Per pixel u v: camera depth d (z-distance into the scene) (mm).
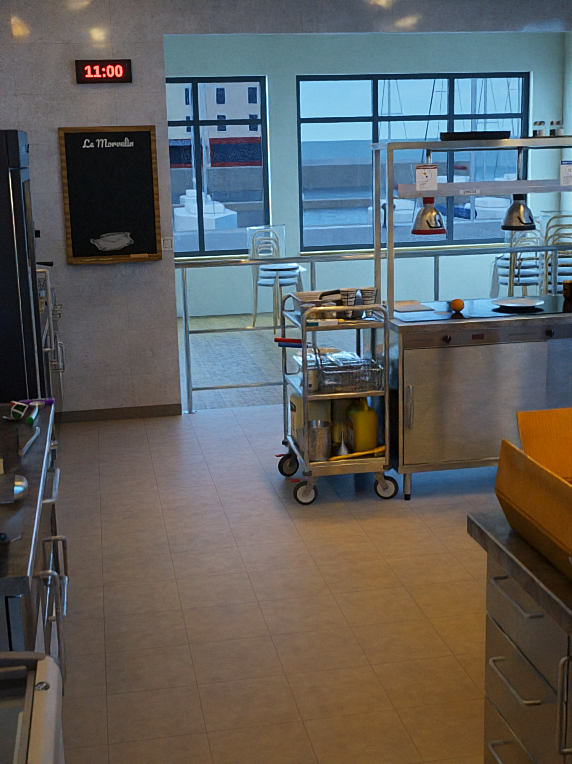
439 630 3868
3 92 6459
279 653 3726
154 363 6980
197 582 4352
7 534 2417
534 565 2164
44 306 5839
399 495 5355
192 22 6574
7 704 1949
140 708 3385
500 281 9737
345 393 5134
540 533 2124
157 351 6967
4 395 4088
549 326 5172
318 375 5271
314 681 3525
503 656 2432
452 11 6852
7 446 3143
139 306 6883
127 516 5156
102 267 6788
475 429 5219
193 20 6572
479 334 5115
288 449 5660
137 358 6953
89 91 6548
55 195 6642
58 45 6460
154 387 7014
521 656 2327
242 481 5645
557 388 5279
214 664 3659
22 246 3983
